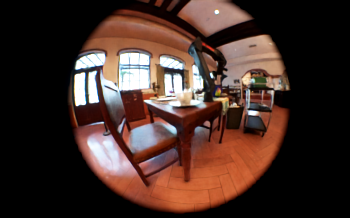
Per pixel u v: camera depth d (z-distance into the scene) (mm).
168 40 2509
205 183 317
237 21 1048
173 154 741
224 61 433
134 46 1949
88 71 991
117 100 440
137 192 200
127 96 1722
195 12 1199
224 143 789
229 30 1606
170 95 3552
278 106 1237
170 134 534
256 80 627
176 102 389
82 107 937
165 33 2019
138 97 1948
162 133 552
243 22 934
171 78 3517
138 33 1664
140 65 2356
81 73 779
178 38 2422
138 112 1968
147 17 1243
